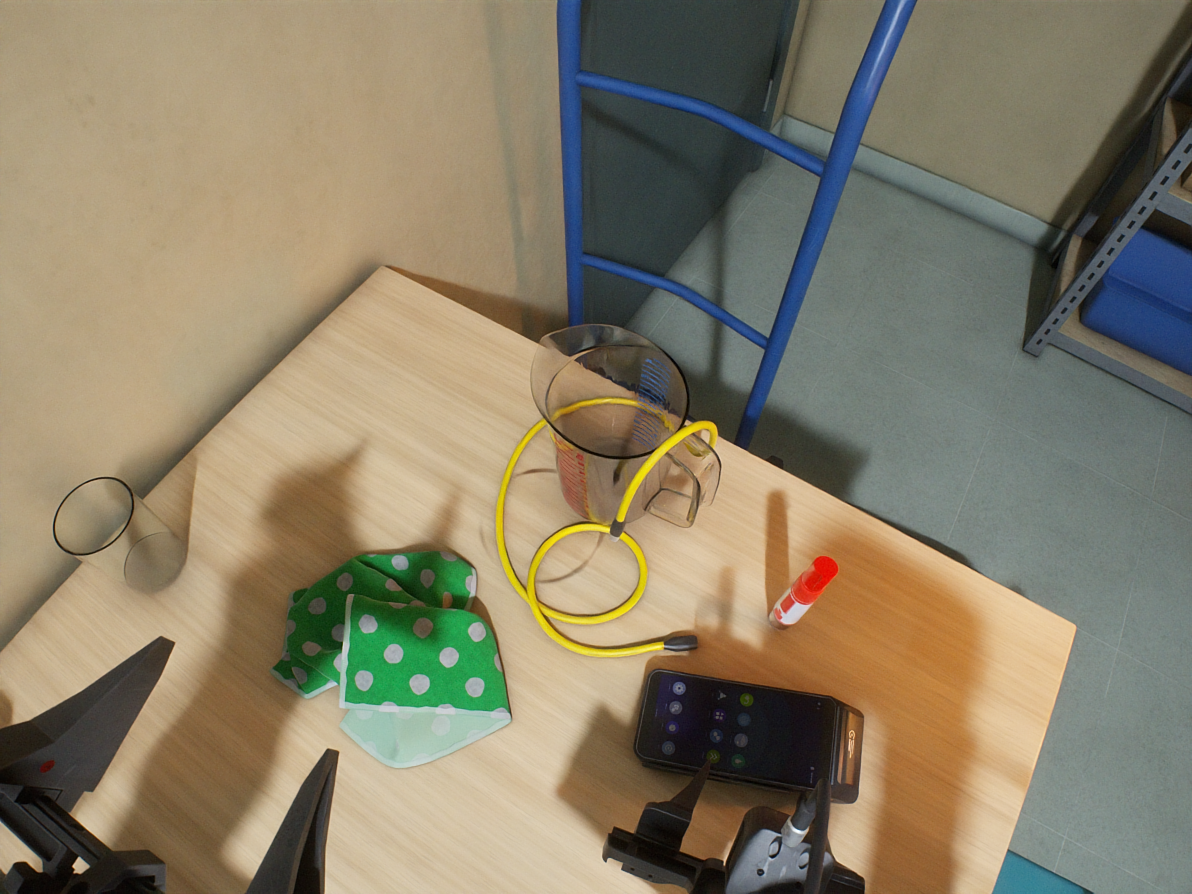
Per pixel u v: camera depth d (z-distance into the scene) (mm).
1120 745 1228
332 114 643
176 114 508
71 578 604
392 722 541
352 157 693
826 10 1732
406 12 655
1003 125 1702
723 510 648
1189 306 1637
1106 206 1676
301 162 640
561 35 703
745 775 503
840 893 398
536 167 1009
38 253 465
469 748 542
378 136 710
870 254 1852
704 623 595
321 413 696
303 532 631
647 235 1541
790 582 614
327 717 551
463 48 751
